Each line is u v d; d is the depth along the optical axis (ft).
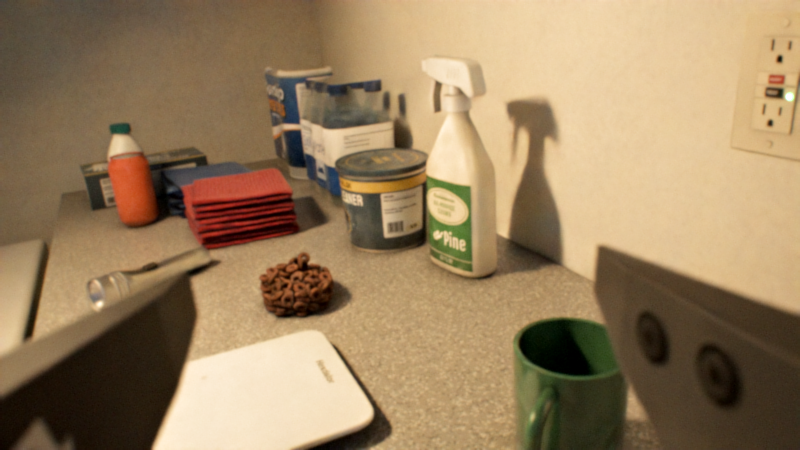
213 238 2.941
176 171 3.802
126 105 4.227
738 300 0.256
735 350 0.230
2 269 3.409
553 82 2.346
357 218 2.741
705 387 0.252
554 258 2.571
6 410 0.215
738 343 0.228
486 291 2.330
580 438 1.292
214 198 2.898
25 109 3.960
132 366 0.291
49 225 4.216
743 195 1.714
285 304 2.191
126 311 0.293
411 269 2.573
